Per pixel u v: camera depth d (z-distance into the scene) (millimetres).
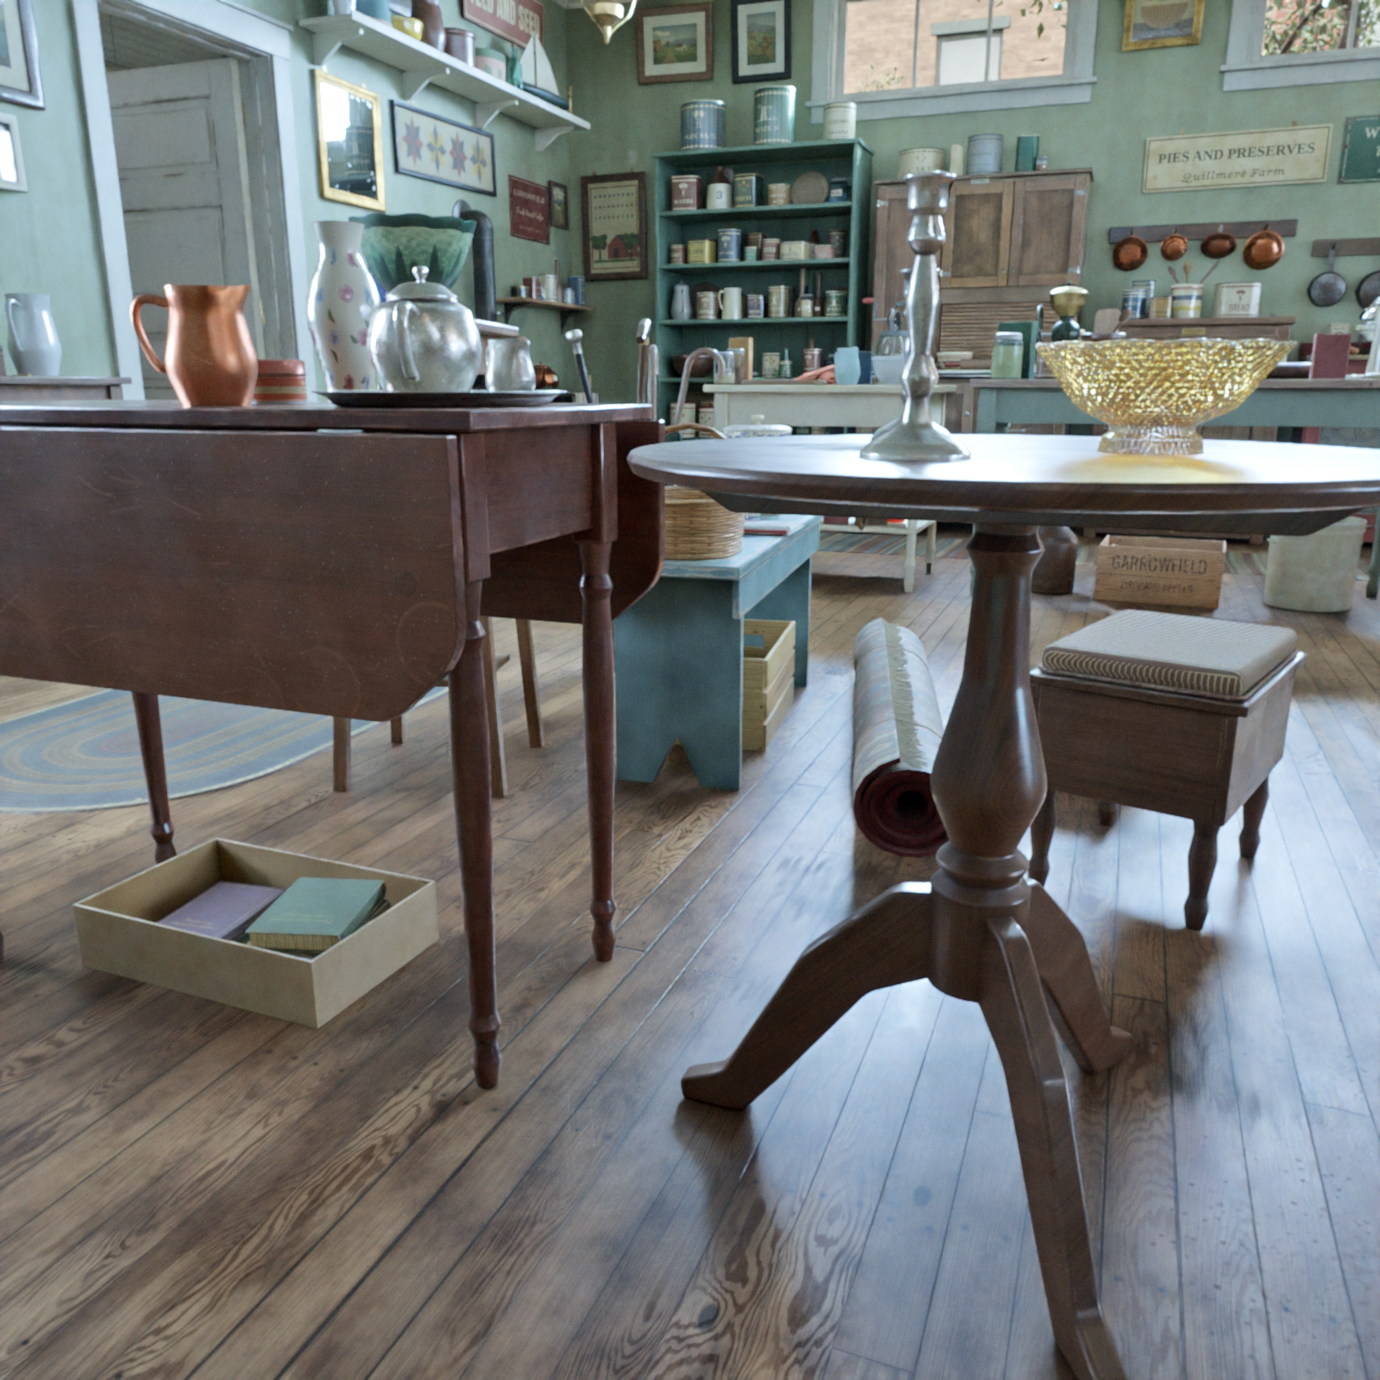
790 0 6131
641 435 1424
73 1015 1401
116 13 3969
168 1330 935
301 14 4631
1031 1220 957
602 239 6879
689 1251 1021
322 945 1442
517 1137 1176
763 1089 1199
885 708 2190
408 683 1054
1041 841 1737
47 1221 1056
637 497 1447
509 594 1549
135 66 7090
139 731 1730
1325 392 3642
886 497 691
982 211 5793
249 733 2520
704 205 6584
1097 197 5891
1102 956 1551
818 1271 998
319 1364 903
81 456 1128
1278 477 687
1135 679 1590
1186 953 1559
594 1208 1074
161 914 1634
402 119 5291
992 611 980
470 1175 1119
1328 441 5409
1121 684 1606
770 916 1666
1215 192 5700
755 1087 1201
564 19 6630
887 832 1878
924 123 6098
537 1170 1126
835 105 5960
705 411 6591
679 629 2130
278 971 1375
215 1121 1200
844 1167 1131
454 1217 1062
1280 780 2244
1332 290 5582
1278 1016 1404
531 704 2403
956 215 5841
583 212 6866
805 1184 1107
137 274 4910
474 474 1084
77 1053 1322
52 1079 1272
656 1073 1285
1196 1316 951
